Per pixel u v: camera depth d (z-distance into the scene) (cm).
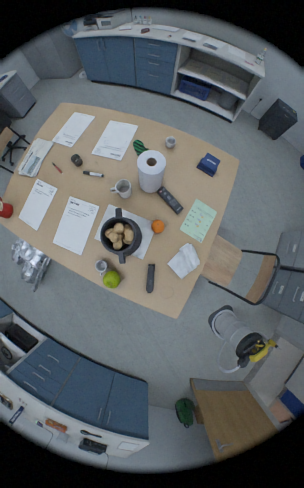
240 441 52.7
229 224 158.9
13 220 82.3
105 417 79.3
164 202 82.8
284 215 159.6
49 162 83.7
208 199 82.9
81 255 81.6
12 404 62.1
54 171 83.5
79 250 81.4
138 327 154.6
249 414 85.8
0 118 98.2
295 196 160.7
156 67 117.8
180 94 154.5
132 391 122.0
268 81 99.1
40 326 153.9
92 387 108.1
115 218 63.3
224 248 112.4
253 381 150.3
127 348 153.6
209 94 155.0
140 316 155.1
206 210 82.6
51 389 83.5
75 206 82.4
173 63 105.9
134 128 84.2
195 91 144.4
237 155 162.2
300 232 123.4
